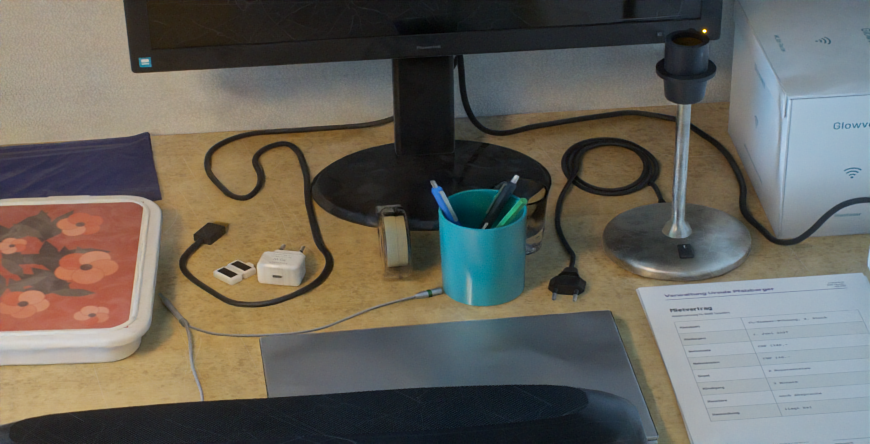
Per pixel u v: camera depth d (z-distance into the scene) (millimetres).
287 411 1517
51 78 2542
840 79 2300
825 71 2315
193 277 2323
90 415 1517
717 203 2438
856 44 2363
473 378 2150
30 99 2555
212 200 2460
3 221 2354
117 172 2506
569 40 2369
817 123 2293
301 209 2442
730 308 2264
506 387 1536
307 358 2182
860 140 2311
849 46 2360
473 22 2348
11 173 2507
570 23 2359
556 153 2533
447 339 2204
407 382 2146
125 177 2496
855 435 2087
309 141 2564
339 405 1522
